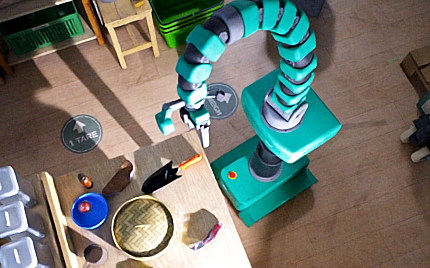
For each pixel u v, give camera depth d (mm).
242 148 2470
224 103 2702
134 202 1570
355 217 2481
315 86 2730
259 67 2775
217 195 1613
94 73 2776
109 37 2854
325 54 2797
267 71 2766
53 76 2774
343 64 2774
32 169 2590
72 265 1463
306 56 1259
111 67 2788
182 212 1596
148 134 2647
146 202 1565
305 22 1181
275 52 2806
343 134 2632
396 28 2849
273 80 1691
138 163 1654
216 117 2675
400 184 2536
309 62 1291
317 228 2465
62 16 2773
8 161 2607
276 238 2451
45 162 2602
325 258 2415
